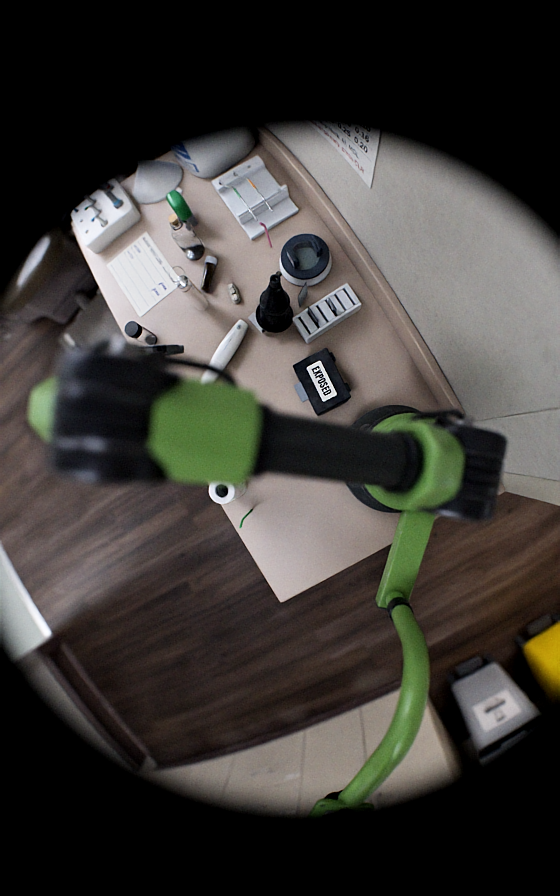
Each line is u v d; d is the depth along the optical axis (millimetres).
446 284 340
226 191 514
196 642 1528
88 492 1508
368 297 520
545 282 213
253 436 156
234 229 527
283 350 538
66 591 1569
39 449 1514
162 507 1482
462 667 1362
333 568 562
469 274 294
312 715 1516
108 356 124
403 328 483
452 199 246
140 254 542
